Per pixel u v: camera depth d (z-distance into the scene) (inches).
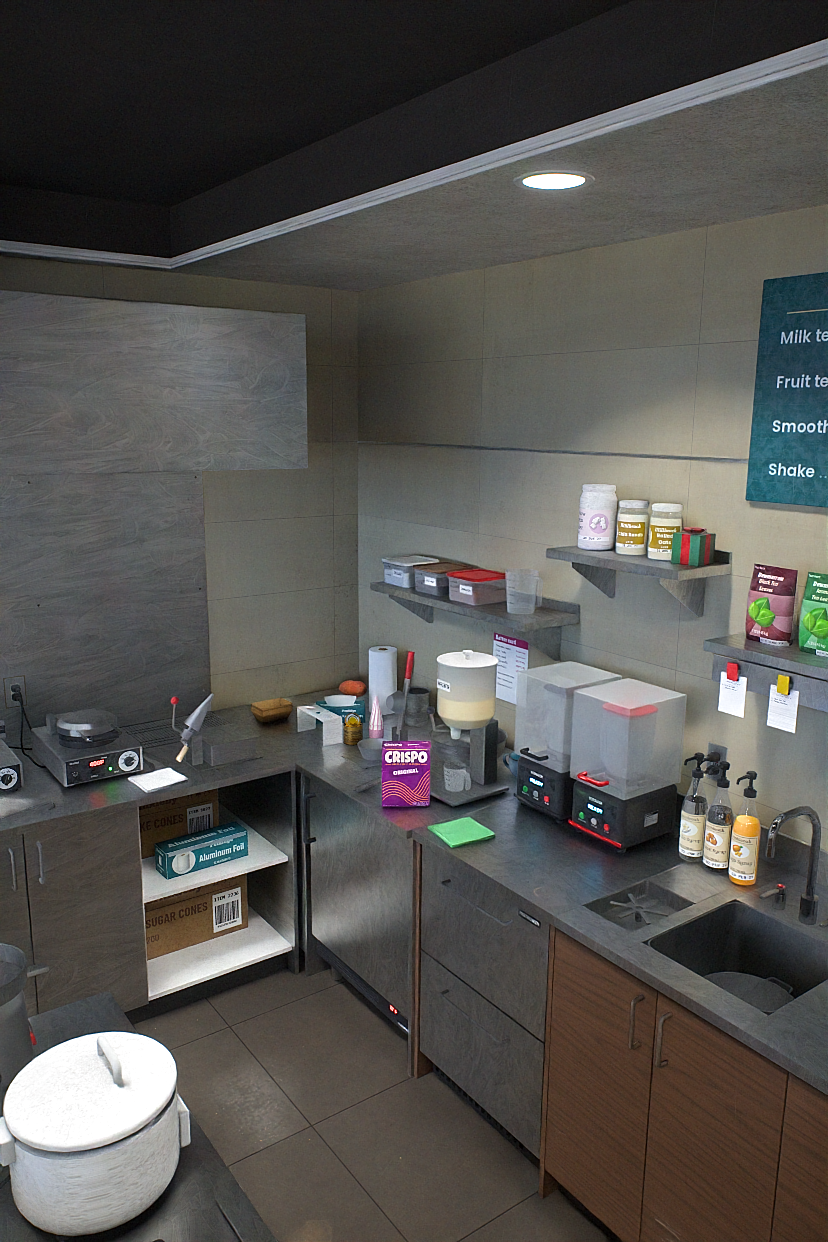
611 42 69.58
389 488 164.67
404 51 77.52
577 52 72.29
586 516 118.81
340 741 148.06
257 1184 107.33
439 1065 120.09
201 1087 122.72
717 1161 84.24
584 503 118.83
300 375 123.07
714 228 106.22
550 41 74.36
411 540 161.14
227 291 151.73
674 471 114.68
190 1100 120.37
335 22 71.95
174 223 136.31
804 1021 80.57
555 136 74.27
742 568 108.51
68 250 129.55
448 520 152.13
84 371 107.14
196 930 146.81
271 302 156.49
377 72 82.31
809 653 97.05
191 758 139.92
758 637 101.60
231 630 162.98
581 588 129.76
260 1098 120.85
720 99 62.99
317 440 166.18
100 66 81.57
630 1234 94.62
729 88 61.91
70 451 107.81
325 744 146.48
